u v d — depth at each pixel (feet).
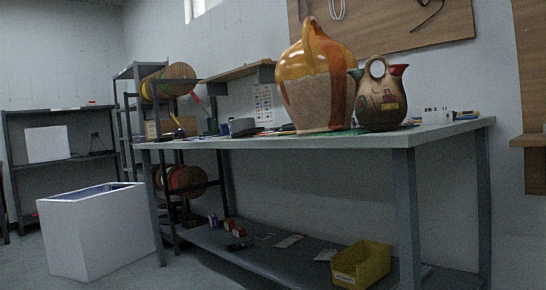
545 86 3.543
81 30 12.389
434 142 4.655
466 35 4.089
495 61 3.954
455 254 4.603
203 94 8.985
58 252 6.456
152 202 6.868
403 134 2.382
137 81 9.669
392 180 5.204
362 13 5.119
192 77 8.259
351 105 3.395
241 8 7.375
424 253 4.949
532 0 3.503
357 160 5.629
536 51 3.559
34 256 7.813
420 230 4.958
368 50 5.133
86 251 6.228
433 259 4.853
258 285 5.937
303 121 3.316
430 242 4.861
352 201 5.806
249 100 7.521
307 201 6.592
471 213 4.389
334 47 3.208
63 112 11.451
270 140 3.411
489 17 3.925
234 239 6.659
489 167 4.082
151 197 6.856
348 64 3.239
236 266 6.842
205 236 6.954
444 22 4.261
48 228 6.490
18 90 10.802
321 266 5.111
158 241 6.918
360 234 5.769
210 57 8.527
